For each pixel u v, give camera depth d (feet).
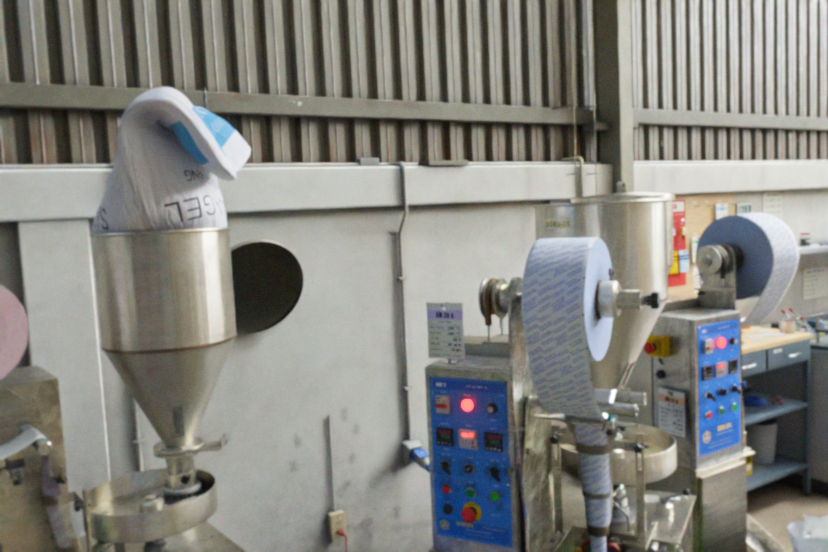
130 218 5.743
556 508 6.558
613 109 12.575
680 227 13.847
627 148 12.597
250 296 9.391
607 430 5.859
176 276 5.888
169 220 5.851
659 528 6.649
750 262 8.257
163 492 6.471
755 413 13.254
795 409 13.560
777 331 14.058
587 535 6.744
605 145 12.796
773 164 15.206
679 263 13.893
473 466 6.147
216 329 6.145
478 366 6.207
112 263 5.876
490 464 6.098
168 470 6.452
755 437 13.863
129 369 6.014
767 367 12.971
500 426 6.021
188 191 5.912
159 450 6.350
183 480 6.353
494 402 6.025
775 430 13.903
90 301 8.392
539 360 5.416
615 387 7.045
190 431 6.402
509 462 6.016
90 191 8.291
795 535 8.214
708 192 14.161
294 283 9.605
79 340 8.350
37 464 6.065
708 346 7.736
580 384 5.356
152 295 5.843
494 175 11.342
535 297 5.264
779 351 13.115
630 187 12.682
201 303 6.020
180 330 5.925
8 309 5.356
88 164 8.531
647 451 6.978
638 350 6.936
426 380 6.312
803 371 13.771
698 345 7.748
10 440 5.714
